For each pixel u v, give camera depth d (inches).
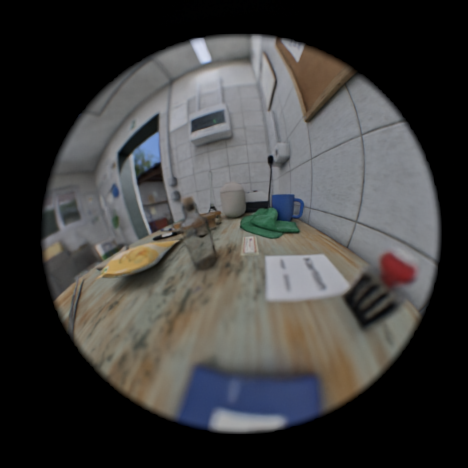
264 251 5.75
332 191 5.40
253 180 23.37
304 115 4.26
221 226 12.15
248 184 23.96
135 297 2.50
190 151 20.28
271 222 8.26
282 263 4.39
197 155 20.88
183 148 19.74
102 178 21.02
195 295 3.15
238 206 14.67
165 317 2.09
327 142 4.06
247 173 22.67
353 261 3.16
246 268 4.52
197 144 18.63
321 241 5.73
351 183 3.48
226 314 2.44
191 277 4.12
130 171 27.73
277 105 7.73
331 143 3.76
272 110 9.39
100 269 3.40
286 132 9.31
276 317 2.16
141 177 66.35
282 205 9.81
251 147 19.40
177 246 7.69
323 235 6.52
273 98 7.46
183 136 17.91
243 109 14.01
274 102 7.95
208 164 22.07
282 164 14.25
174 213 29.31
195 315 2.36
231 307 2.68
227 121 13.91
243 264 4.83
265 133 17.18
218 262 5.18
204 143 19.00
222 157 21.09
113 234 33.85
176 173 23.26
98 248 24.59
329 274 3.02
